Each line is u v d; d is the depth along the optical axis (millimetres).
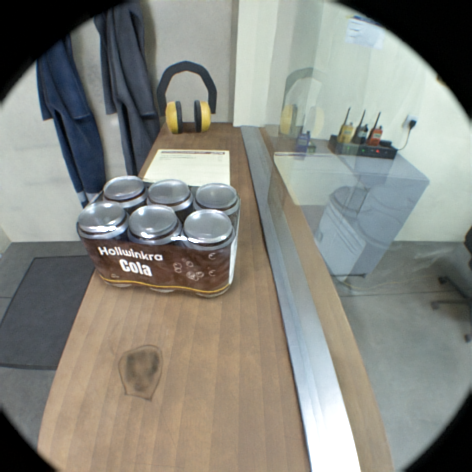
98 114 1180
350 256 1456
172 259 282
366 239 1355
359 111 1224
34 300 1413
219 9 885
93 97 1116
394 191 1120
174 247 267
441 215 1780
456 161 1426
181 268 293
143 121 1163
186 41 976
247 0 580
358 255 1453
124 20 803
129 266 301
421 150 1383
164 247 268
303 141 1040
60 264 1632
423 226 1864
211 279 299
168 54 1011
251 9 601
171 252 274
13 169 1343
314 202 1156
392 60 1020
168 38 961
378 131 1128
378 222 1264
